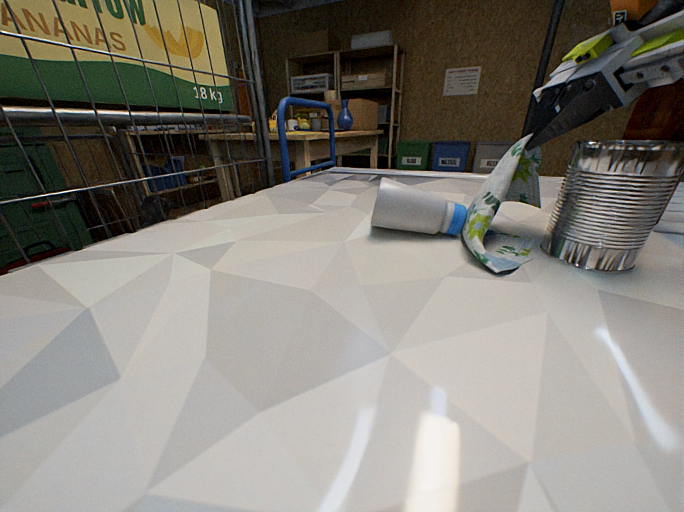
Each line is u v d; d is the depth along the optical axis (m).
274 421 0.125
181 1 0.601
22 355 0.163
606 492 0.099
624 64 0.217
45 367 0.155
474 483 0.102
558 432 0.118
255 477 0.105
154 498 0.099
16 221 1.751
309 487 0.102
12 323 0.191
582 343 0.166
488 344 0.166
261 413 0.128
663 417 0.124
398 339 0.171
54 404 0.134
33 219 1.820
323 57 3.641
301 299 0.213
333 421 0.124
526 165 0.291
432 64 3.433
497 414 0.126
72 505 0.098
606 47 0.236
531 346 0.165
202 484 0.103
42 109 0.419
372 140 2.565
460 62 3.314
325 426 0.122
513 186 0.321
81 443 0.117
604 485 0.101
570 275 0.241
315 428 0.121
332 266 0.262
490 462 0.108
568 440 0.115
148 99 0.569
